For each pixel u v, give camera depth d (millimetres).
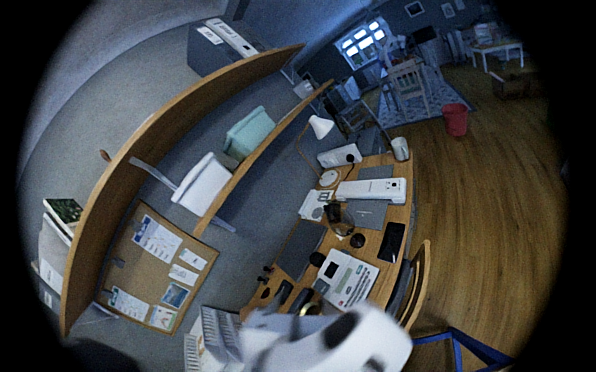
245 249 674
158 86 367
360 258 439
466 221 529
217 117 579
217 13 429
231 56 365
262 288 659
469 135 701
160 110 251
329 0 879
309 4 866
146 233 376
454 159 794
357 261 391
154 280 367
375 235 454
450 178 772
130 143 207
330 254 471
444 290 436
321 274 438
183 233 479
